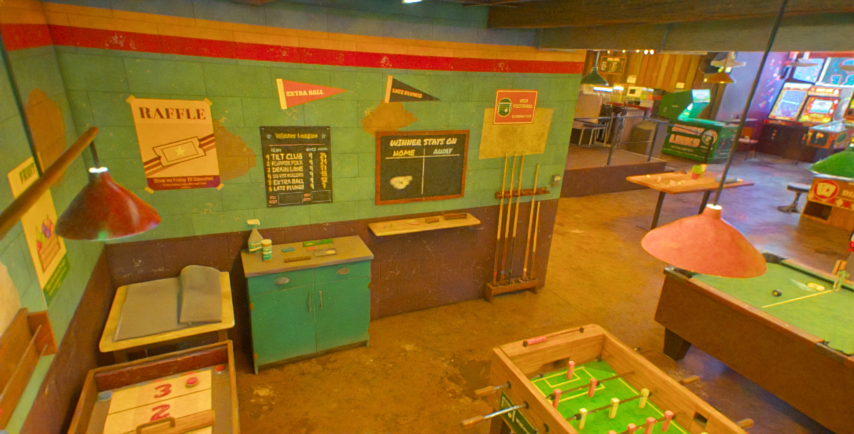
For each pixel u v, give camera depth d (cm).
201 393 231.5
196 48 299.5
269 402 331.6
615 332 438.8
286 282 335.6
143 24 285.3
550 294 498.8
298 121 339.7
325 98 342.0
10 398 164.5
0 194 180.1
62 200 246.8
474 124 403.3
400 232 382.7
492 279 479.4
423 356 386.2
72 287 245.0
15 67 213.1
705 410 223.9
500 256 472.5
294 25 317.4
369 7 333.3
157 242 330.3
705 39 270.4
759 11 198.6
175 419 216.4
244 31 306.8
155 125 304.9
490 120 408.7
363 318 378.7
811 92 1200.8
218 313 297.4
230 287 363.3
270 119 331.4
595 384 246.9
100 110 291.4
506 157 428.1
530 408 226.9
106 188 153.8
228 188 336.3
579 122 1063.9
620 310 477.2
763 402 366.1
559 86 427.3
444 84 377.9
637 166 892.4
